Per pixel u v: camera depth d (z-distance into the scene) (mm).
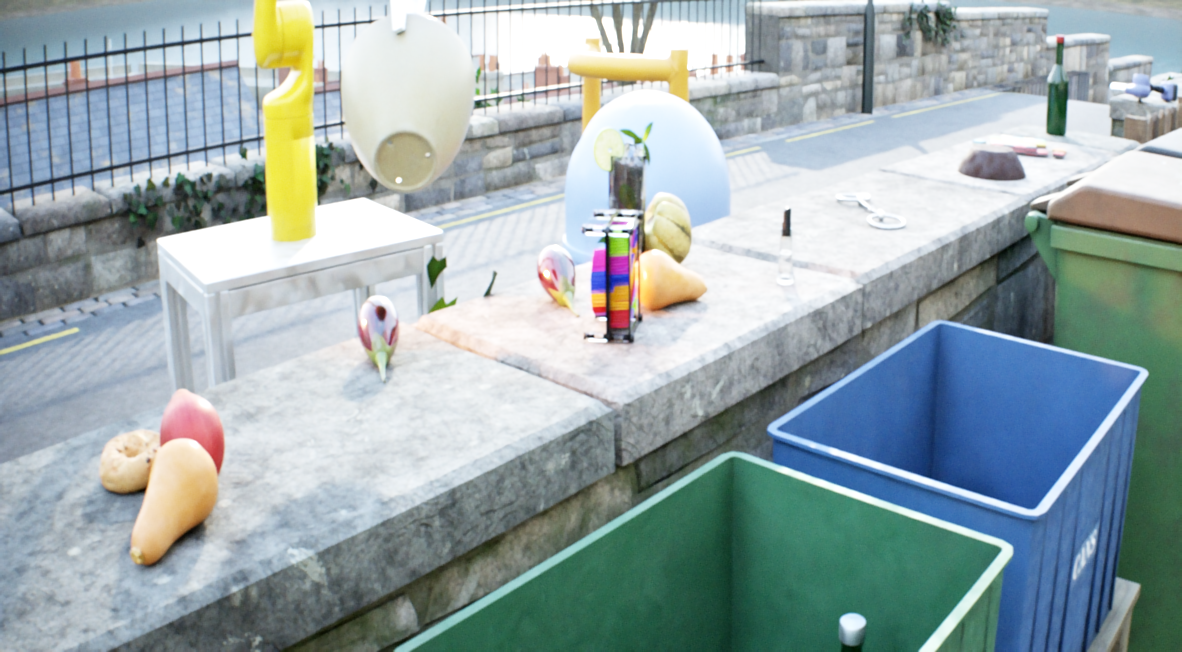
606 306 1363
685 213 1695
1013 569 1219
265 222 1822
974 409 1815
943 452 1862
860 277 1709
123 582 773
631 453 1243
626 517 1167
